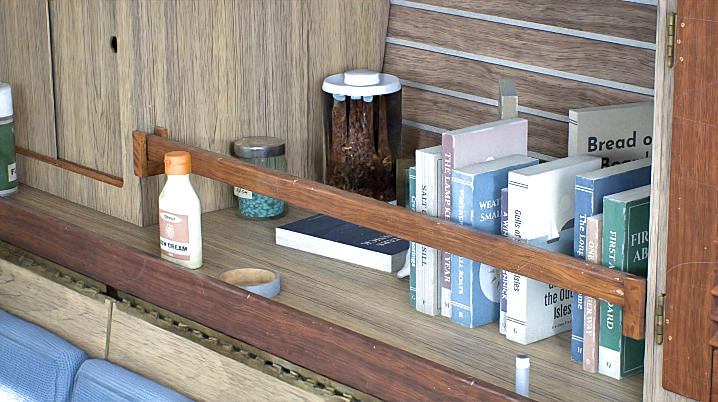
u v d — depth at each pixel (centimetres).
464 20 256.9
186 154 224.2
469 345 197.7
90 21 249.4
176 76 244.6
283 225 237.8
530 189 192.9
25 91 265.5
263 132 257.2
